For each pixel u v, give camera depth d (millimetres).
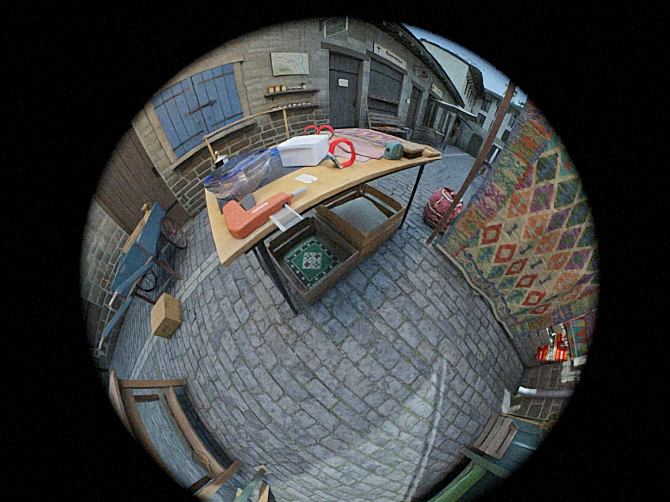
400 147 325
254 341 801
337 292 963
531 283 411
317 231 1093
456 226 804
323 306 918
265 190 274
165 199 845
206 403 523
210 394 572
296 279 979
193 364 649
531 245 327
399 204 934
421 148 379
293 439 519
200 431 359
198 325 806
